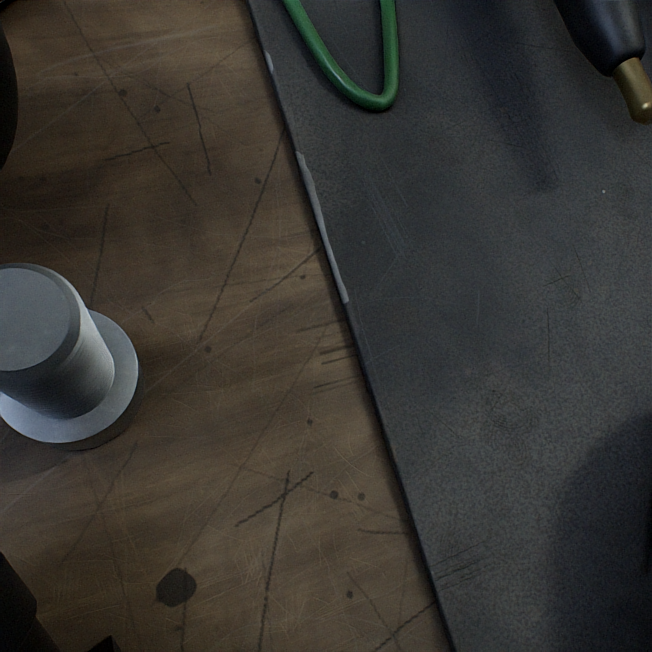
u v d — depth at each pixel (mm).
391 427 171
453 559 166
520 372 182
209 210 182
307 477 168
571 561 171
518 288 189
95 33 189
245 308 176
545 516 173
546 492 175
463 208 192
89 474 159
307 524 165
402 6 206
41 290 103
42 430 140
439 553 165
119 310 170
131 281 173
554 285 191
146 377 167
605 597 170
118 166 180
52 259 170
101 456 160
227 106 191
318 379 175
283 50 194
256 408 170
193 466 164
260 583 160
